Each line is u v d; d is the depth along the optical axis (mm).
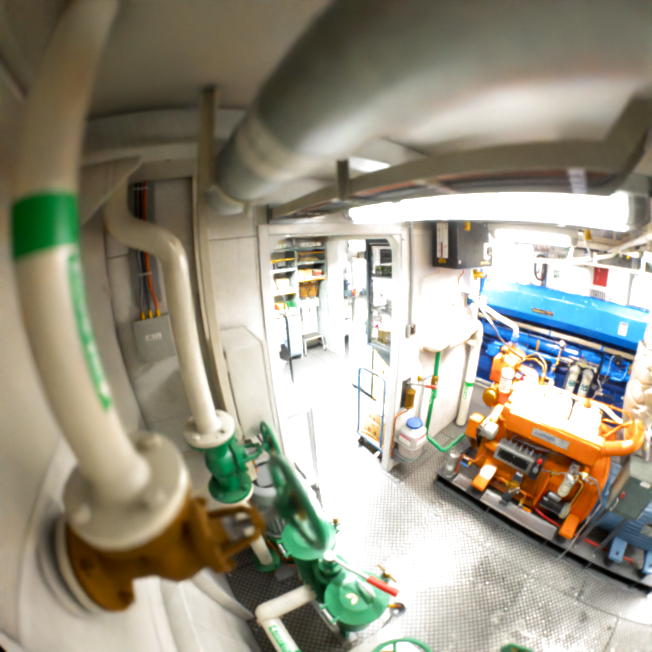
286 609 647
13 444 123
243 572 1171
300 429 2839
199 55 228
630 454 632
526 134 444
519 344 2830
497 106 364
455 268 1638
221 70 284
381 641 590
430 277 1862
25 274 101
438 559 1200
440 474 1850
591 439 885
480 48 61
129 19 99
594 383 1897
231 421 787
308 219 1202
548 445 1131
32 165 81
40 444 186
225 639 428
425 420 2306
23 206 86
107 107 253
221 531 277
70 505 126
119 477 174
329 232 1294
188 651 195
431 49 75
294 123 181
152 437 265
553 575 703
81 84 90
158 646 151
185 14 134
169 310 615
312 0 158
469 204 689
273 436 844
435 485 1892
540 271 4149
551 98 254
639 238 446
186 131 395
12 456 113
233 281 1084
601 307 1660
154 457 243
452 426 2643
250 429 960
